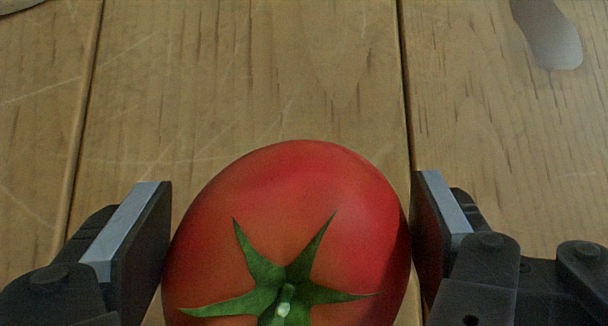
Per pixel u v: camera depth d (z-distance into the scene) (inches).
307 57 11.00
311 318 4.70
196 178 9.73
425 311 9.50
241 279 4.57
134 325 4.17
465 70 11.42
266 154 5.15
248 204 4.70
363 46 11.29
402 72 11.85
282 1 11.43
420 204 5.34
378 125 10.65
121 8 10.83
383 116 10.74
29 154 9.48
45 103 9.87
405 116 10.92
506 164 10.72
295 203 4.76
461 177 10.47
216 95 10.40
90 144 9.70
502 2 12.26
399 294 5.09
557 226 10.37
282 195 4.78
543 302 4.01
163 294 4.73
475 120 11.00
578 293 3.90
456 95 11.16
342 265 4.70
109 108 10.00
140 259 4.24
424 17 11.80
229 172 5.04
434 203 4.97
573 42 12.11
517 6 12.28
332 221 4.75
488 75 11.46
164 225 4.95
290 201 4.76
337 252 4.70
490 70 11.51
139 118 10.01
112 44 10.50
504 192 10.48
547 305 4.01
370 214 4.95
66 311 3.16
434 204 4.95
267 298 4.69
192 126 10.10
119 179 9.54
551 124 11.21
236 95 10.46
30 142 9.56
